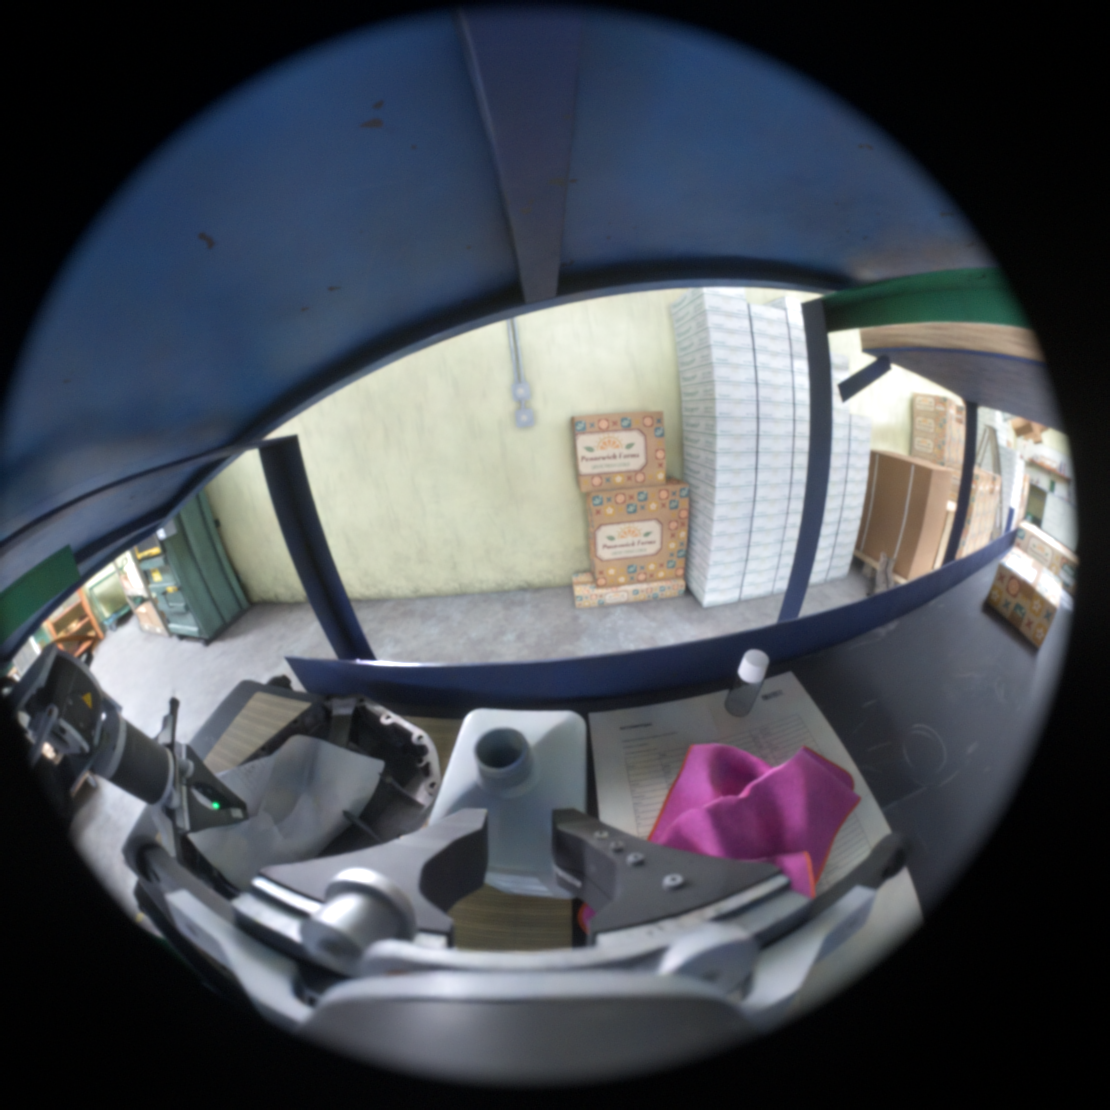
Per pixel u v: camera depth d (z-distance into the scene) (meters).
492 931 0.124
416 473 1.957
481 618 1.985
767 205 0.089
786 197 0.073
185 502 0.344
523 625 1.864
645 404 1.726
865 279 0.146
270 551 2.255
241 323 0.111
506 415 1.797
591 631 1.722
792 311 1.020
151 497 0.249
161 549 1.391
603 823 0.078
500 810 0.106
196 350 0.101
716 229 0.138
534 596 2.157
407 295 0.186
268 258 0.076
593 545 1.870
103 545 0.192
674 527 1.762
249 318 0.112
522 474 1.937
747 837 0.153
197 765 0.125
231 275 0.070
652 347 1.582
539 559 2.161
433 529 2.107
